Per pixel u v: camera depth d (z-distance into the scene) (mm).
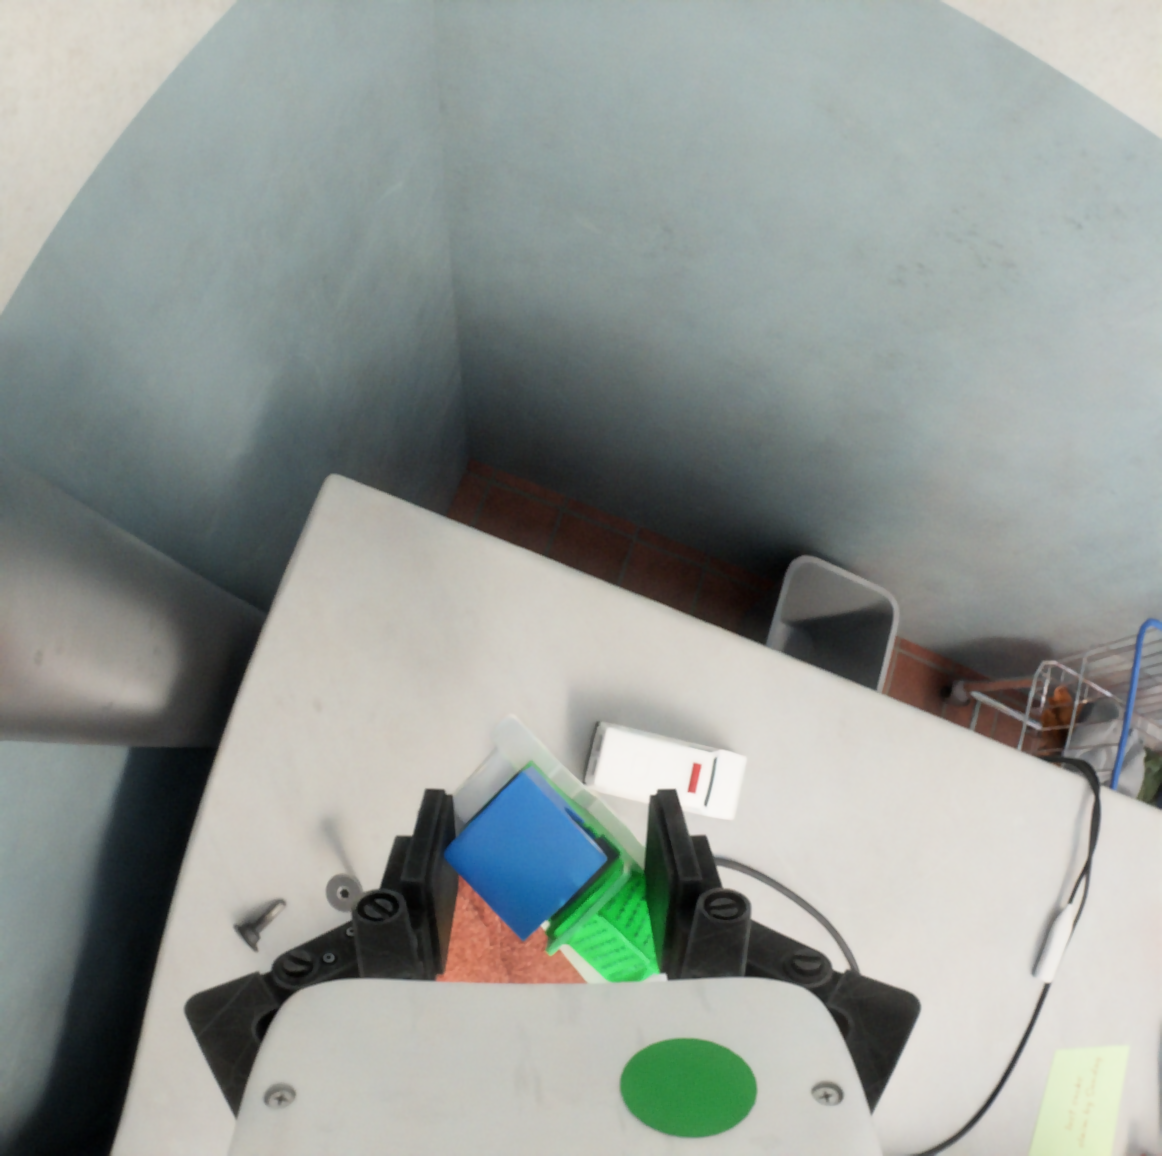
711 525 1341
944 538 1014
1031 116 363
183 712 324
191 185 318
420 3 446
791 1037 100
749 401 899
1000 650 1331
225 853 316
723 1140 80
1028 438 706
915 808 354
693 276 713
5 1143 361
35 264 231
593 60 487
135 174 269
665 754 319
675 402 974
